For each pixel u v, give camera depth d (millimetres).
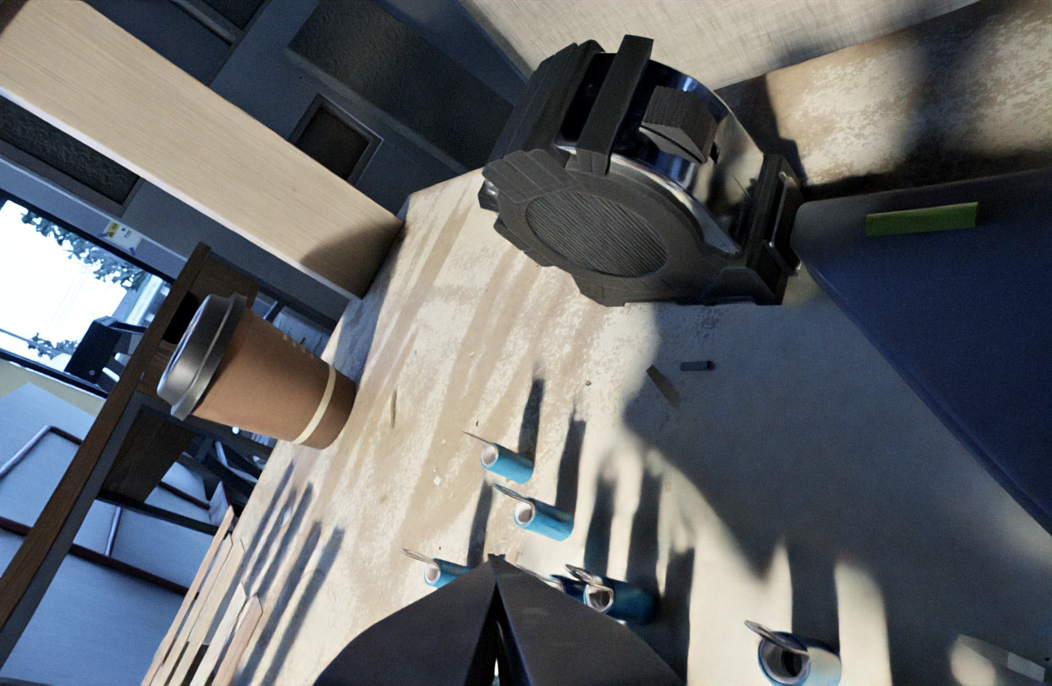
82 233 3140
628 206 148
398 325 395
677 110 134
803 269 160
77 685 1185
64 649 1259
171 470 3115
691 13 743
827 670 99
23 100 337
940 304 107
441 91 1930
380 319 431
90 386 3232
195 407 324
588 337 226
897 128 155
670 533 153
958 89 146
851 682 102
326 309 1930
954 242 110
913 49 164
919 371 104
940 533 103
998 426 90
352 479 332
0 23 326
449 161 1985
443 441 271
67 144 1445
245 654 332
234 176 419
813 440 134
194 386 309
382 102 1832
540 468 209
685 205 141
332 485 351
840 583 113
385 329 411
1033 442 85
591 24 860
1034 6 141
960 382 97
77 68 350
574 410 211
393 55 1845
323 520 336
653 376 185
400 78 1859
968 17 154
